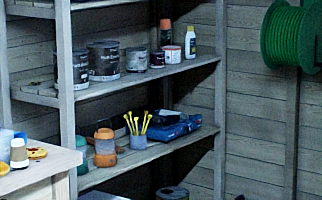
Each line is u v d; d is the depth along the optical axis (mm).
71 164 2723
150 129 3655
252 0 3748
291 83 3653
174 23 4085
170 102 4179
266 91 3807
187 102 4143
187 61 3681
